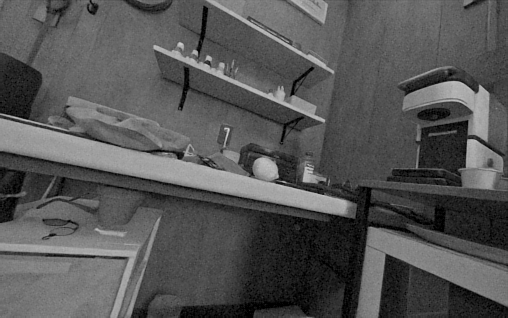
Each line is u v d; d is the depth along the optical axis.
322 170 1.154
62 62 0.716
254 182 0.354
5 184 0.338
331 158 1.106
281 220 1.065
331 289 0.869
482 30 0.610
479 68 0.591
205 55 0.937
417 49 0.796
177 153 0.366
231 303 0.928
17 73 0.520
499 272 0.237
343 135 1.065
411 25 0.854
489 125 0.536
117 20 0.794
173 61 0.700
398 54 0.876
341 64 1.266
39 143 0.237
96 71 0.756
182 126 0.877
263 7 1.087
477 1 0.641
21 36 0.674
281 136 1.088
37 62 0.687
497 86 0.543
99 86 0.758
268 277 1.015
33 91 0.571
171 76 0.827
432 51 0.737
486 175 0.292
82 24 0.746
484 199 0.250
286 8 1.153
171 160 0.302
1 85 0.495
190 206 0.874
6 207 0.340
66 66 0.720
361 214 0.410
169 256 0.828
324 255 0.960
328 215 0.497
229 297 0.925
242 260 0.961
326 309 0.865
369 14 1.138
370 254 0.391
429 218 0.561
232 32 0.865
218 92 0.879
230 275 0.933
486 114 0.421
